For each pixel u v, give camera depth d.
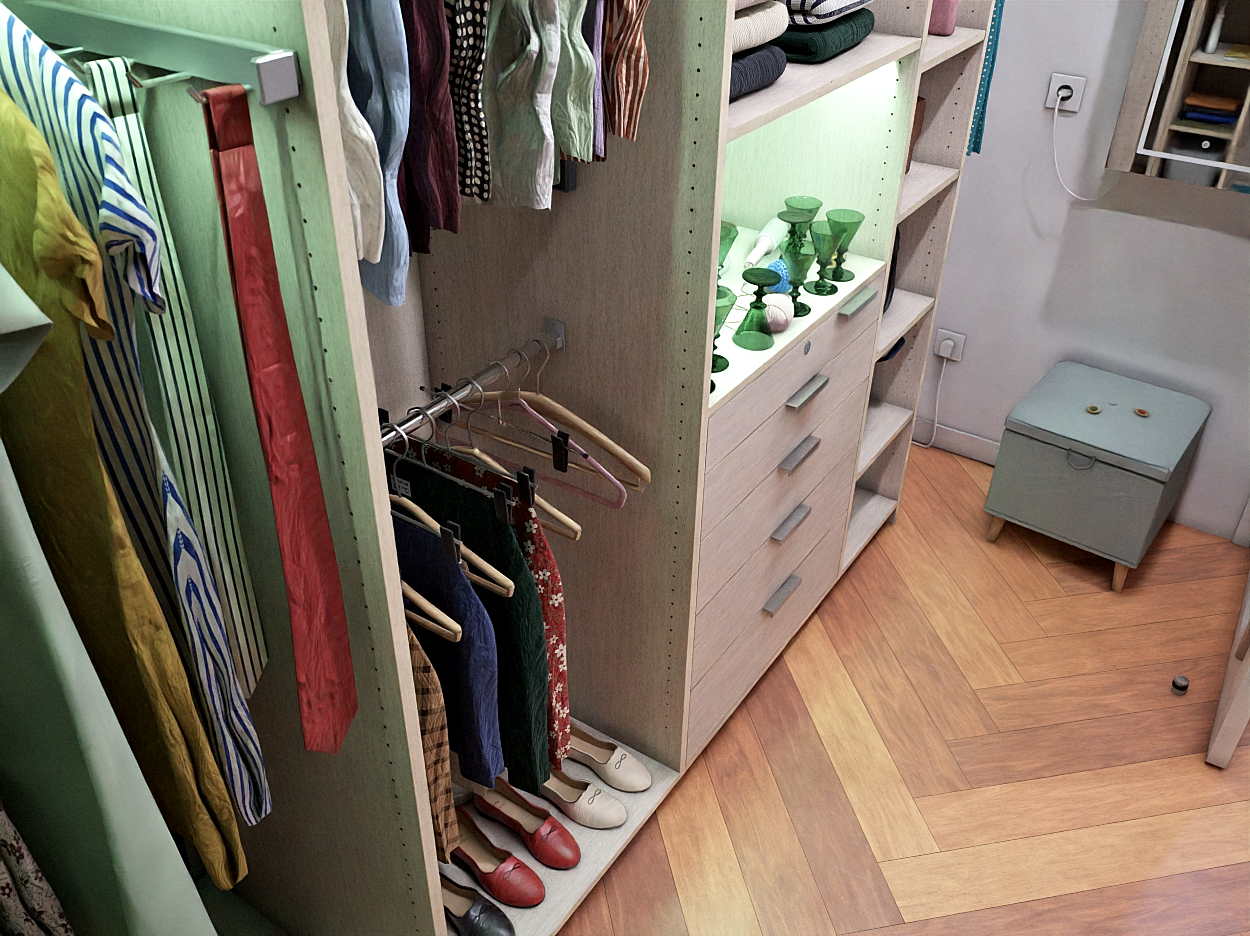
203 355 1.148
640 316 1.676
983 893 2.038
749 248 2.279
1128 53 2.575
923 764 2.298
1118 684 2.506
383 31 0.992
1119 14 2.548
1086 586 2.802
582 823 2.053
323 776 1.474
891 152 2.116
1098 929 1.978
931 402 3.303
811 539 2.406
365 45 1.005
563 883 1.950
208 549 1.187
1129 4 2.527
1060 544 2.951
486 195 1.216
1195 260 2.702
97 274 0.811
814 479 2.285
